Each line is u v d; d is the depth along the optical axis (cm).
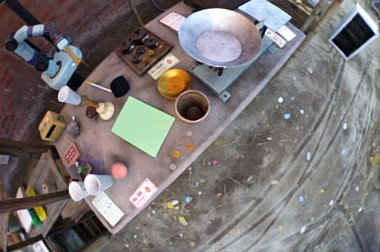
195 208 130.3
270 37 60.2
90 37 125.7
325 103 136.1
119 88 56.0
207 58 37.4
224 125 56.2
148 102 59.7
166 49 60.9
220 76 55.2
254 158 133.9
